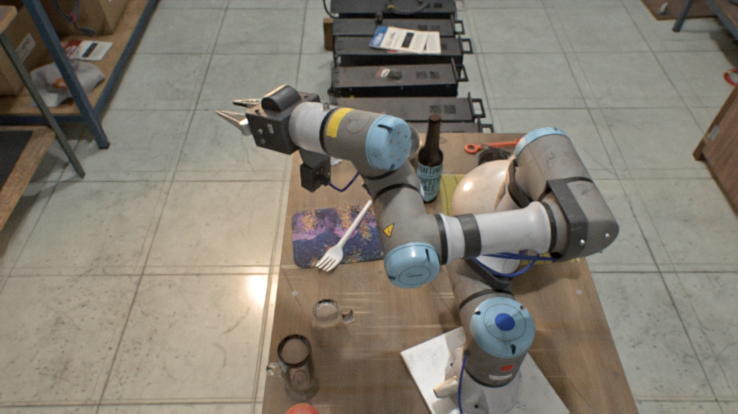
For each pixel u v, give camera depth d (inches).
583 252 25.26
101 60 104.47
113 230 87.57
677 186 94.20
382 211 25.53
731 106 88.61
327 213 46.59
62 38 109.38
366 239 44.73
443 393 33.88
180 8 133.48
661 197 92.50
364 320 39.87
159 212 90.09
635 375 71.68
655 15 130.33
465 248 24.50
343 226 45.64
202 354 73.45
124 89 112.03
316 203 47.45
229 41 124.00
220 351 73.74
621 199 92.18
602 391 36.43
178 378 71.25
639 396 69.90
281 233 87.21
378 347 38.45
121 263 83.31
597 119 106.02
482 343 29.91
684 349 74.16
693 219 89.31
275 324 39.64
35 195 92.54
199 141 101.66
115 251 84.81
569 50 121.75
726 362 72.98
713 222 88.90
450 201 47.55
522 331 29.96
